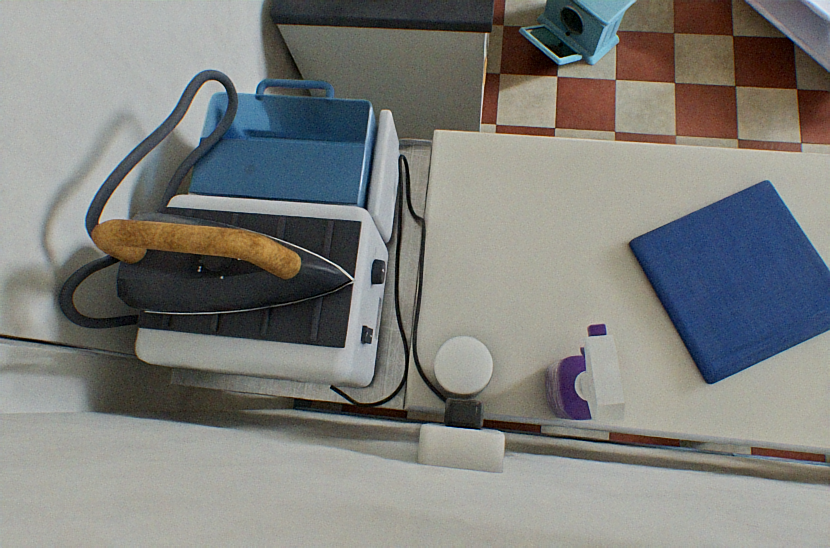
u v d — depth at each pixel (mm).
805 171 804
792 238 767
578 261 793
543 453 792
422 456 494
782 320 739
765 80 1822
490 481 425
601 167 827
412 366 772
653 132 1802
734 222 778
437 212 827
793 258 759
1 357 543
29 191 560
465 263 804
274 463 398
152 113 755
